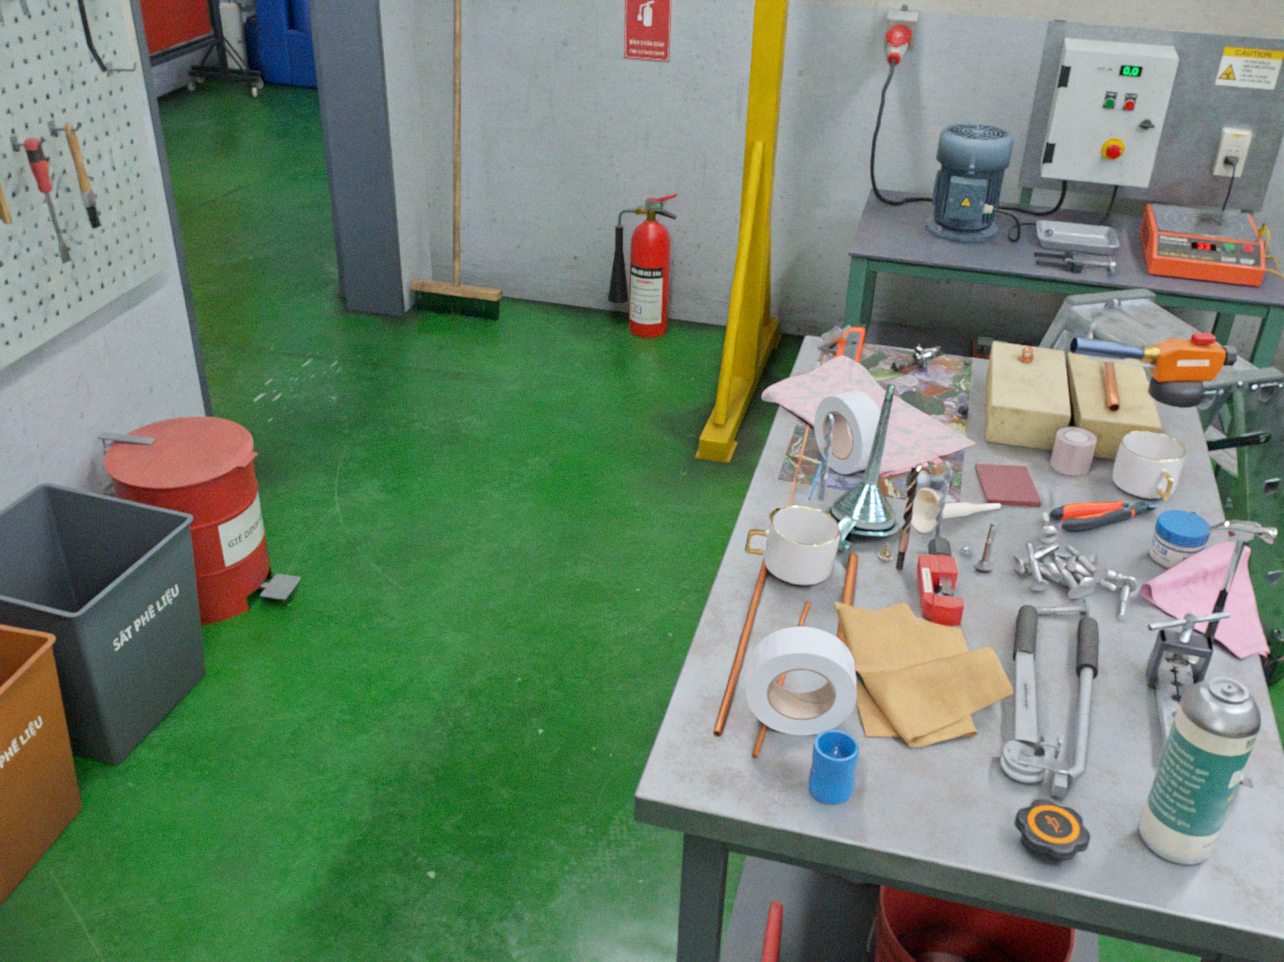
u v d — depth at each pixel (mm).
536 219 4273
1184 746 1119
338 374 3897
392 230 4124
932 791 1250
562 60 3967
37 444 2612
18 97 2362
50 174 2478
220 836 2282
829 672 1265
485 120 4139
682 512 3261
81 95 2529
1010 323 4013
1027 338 4023
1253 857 1186
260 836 2285
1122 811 1233
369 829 2305
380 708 2588
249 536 2799
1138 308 2593
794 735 1315
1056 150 3350
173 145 5917
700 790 1244
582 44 3924
